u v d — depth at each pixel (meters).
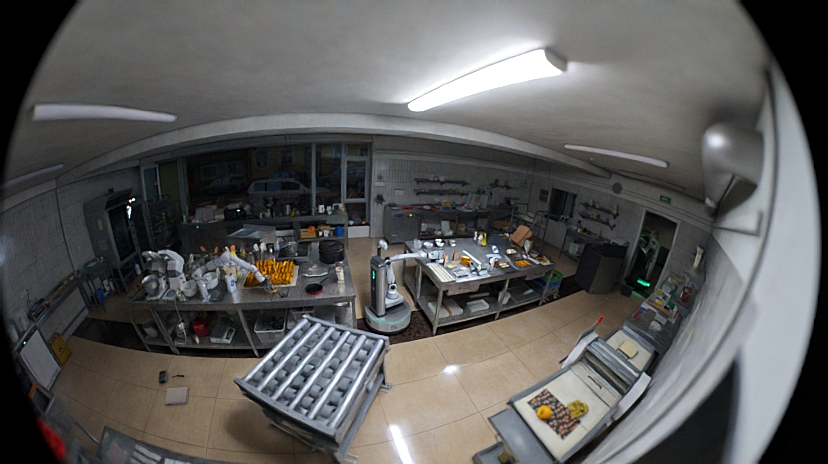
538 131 2.279
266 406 1.261
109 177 2.134
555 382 1.316
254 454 1.191
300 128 2.388
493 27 0.523
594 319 3.267
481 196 6.830
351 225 6.142
